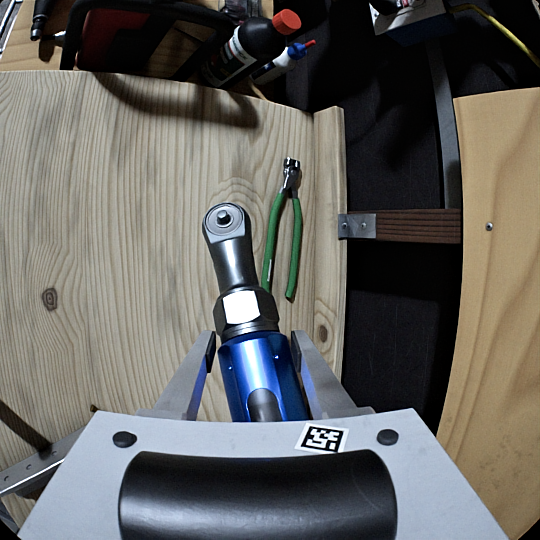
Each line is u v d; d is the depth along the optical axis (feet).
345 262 1.405
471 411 0.901
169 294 1.107
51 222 0.849
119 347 1.005
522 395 0.748
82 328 0.926
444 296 1.330
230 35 0.929
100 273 0.959
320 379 0.438
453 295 1.292
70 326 0.901
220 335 0.629
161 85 1.017
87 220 0.921
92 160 0.911
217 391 1.240
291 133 1.376
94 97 0.881
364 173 1.662
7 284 0.766
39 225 0.825
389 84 1.459
